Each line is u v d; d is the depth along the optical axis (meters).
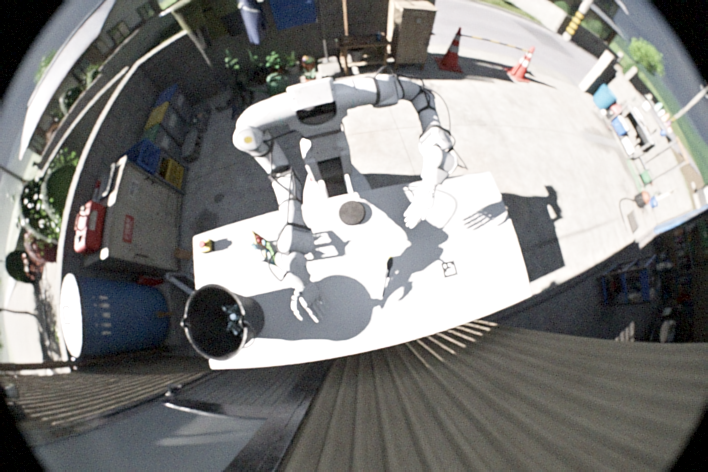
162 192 1.631
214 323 0.842
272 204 1.919
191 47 1.442
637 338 1.389
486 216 1.029
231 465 0.292
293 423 0.524
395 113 2.120
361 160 1.991
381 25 1.880
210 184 1.999
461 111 2.134
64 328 0.515
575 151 2.050
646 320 1.422
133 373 0.870
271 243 1.024
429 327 0.926
